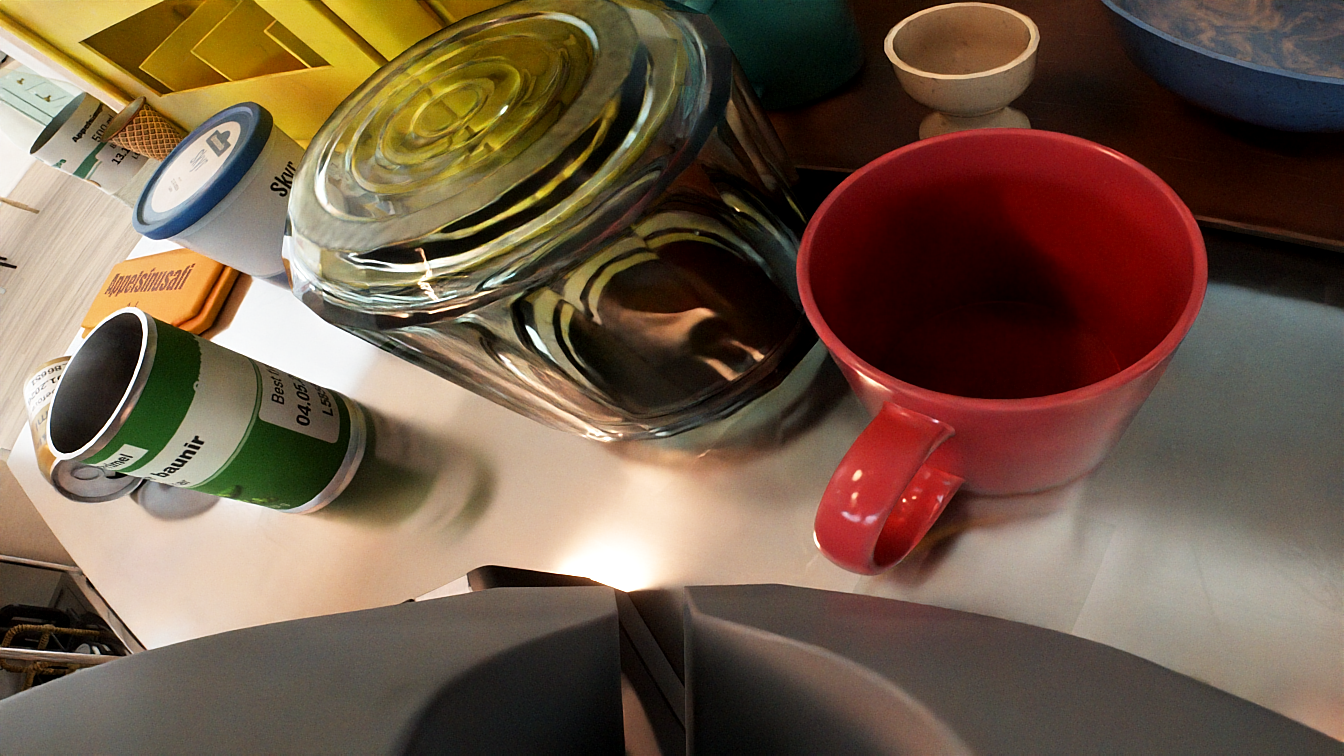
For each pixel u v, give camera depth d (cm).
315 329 35.7
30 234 343.6
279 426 26.9
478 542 26.3
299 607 28.1
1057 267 19.3
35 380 35.4
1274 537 17.0
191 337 24.7
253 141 28.7
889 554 18.2
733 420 24.8
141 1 27.6
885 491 13.6
